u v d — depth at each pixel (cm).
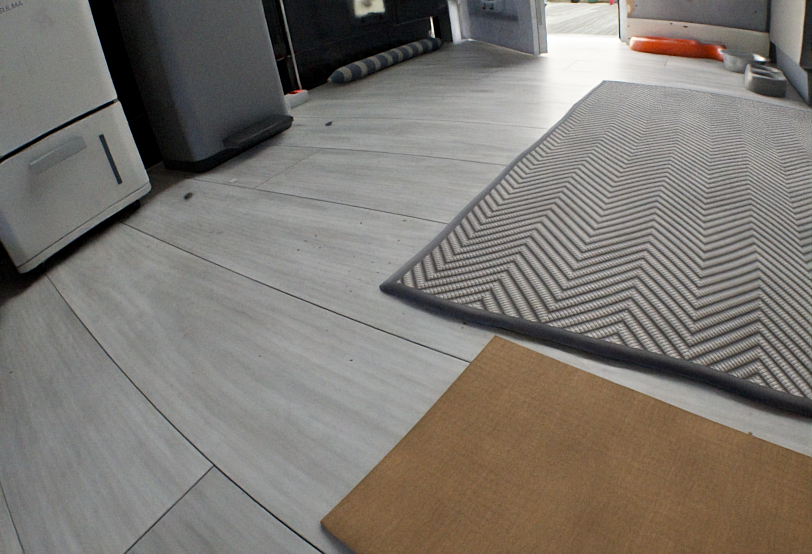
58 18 54.8
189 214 73.6
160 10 71.8
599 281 41.3
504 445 29.1
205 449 32.2
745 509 20.5
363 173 74.2
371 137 90.2
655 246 44.5
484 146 76.5
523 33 145.1
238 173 86.7
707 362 30.7
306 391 36.5
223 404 36.2
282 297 48.3
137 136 102.6
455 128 87.0
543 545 22.5
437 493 26.8
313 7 133.1
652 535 21.2
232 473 30.2
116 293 55.2
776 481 21.2
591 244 46.5
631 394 30.2
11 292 62.7
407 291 44.9
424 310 43.1
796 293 34.1
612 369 33.2
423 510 25.9
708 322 34.1
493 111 93.8
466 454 29.0
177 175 95.7
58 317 52.5
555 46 165.3
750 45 129.0
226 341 43.4
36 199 60.6
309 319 44.5
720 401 28.1
